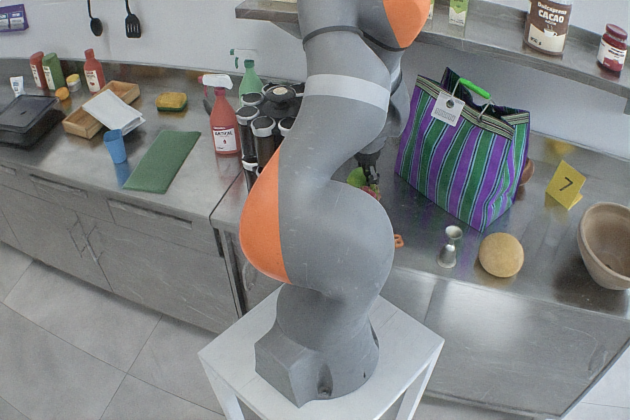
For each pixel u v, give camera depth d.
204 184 1.463
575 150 1.417
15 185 1.792
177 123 1.700
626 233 1.168
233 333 1.077
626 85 1.005
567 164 1.334
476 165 1.175
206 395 1.880
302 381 0.907
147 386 1.902
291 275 0.741
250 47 1.660
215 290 1.689
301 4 0.767
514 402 1.556
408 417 1.307
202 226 1.461
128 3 1.688
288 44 1.601
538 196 1.384
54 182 1.580
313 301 0.839
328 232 0.703
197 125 1.684
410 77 1.524
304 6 0.762
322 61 0.740
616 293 1.106
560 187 1.356
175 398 1.866
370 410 0.934
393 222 1.330
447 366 1.528
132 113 1.643
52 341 2.042
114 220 1.646
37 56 1.901
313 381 0.924
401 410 1.311
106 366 1.963
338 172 1.481
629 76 1.045
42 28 1.923
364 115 0.730
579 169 1.456
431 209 1.360
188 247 1.574
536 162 1.499
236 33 1.638
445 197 1.304
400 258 1.241
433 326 1.405
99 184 1.485
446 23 1.195
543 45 1.082
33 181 1.701
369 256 0.715
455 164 1.210
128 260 1.793
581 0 1.107
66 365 1.954
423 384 1.159
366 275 0.731
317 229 0.706
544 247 1.241
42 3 1.816
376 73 0.737
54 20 1.866
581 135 1.400
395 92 1.007
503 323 1.287
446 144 1.234
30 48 2.042
